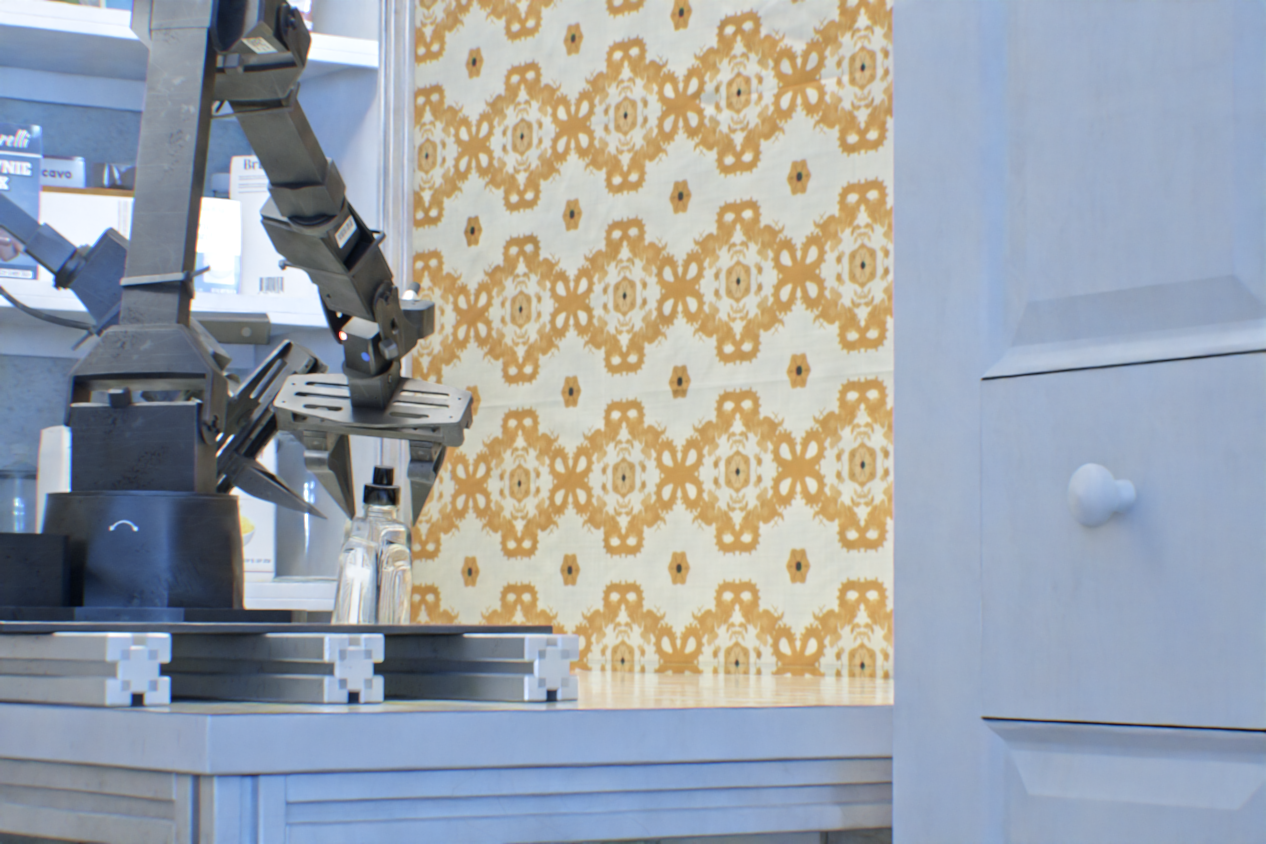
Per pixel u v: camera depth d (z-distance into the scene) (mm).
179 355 2090
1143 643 1689
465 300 3466
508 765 1783
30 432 4319
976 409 1820
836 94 2990
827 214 2993
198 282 4101
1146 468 1692
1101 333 1740
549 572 3323
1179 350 1676
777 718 1897
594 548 3262
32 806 1853
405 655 2062
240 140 4520
